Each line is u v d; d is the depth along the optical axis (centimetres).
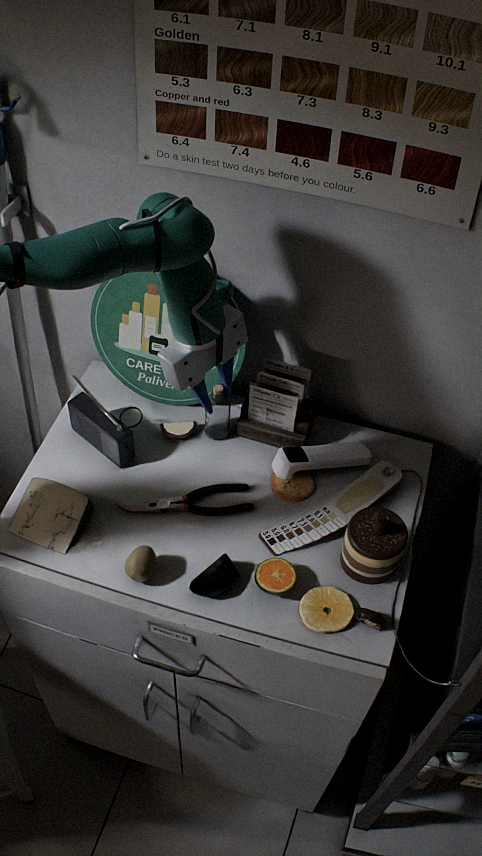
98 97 99.7
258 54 88.4
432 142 90.2
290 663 102.6
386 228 102.0
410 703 145.1
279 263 111.8
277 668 105.0
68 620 114.6
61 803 162.7
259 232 108.9
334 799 166.1
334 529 111.9
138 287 119.3
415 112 88.0
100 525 113.1
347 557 106.8
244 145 98.6
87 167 108.9
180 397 127.9
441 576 139.3
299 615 104.5
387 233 102.6
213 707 123.3
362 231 103.6
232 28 86.7
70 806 162.4
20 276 83.1
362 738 176.5
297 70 88.6
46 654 129.1
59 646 124.1
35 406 144.4
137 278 118.6
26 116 104.9
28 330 138.6
